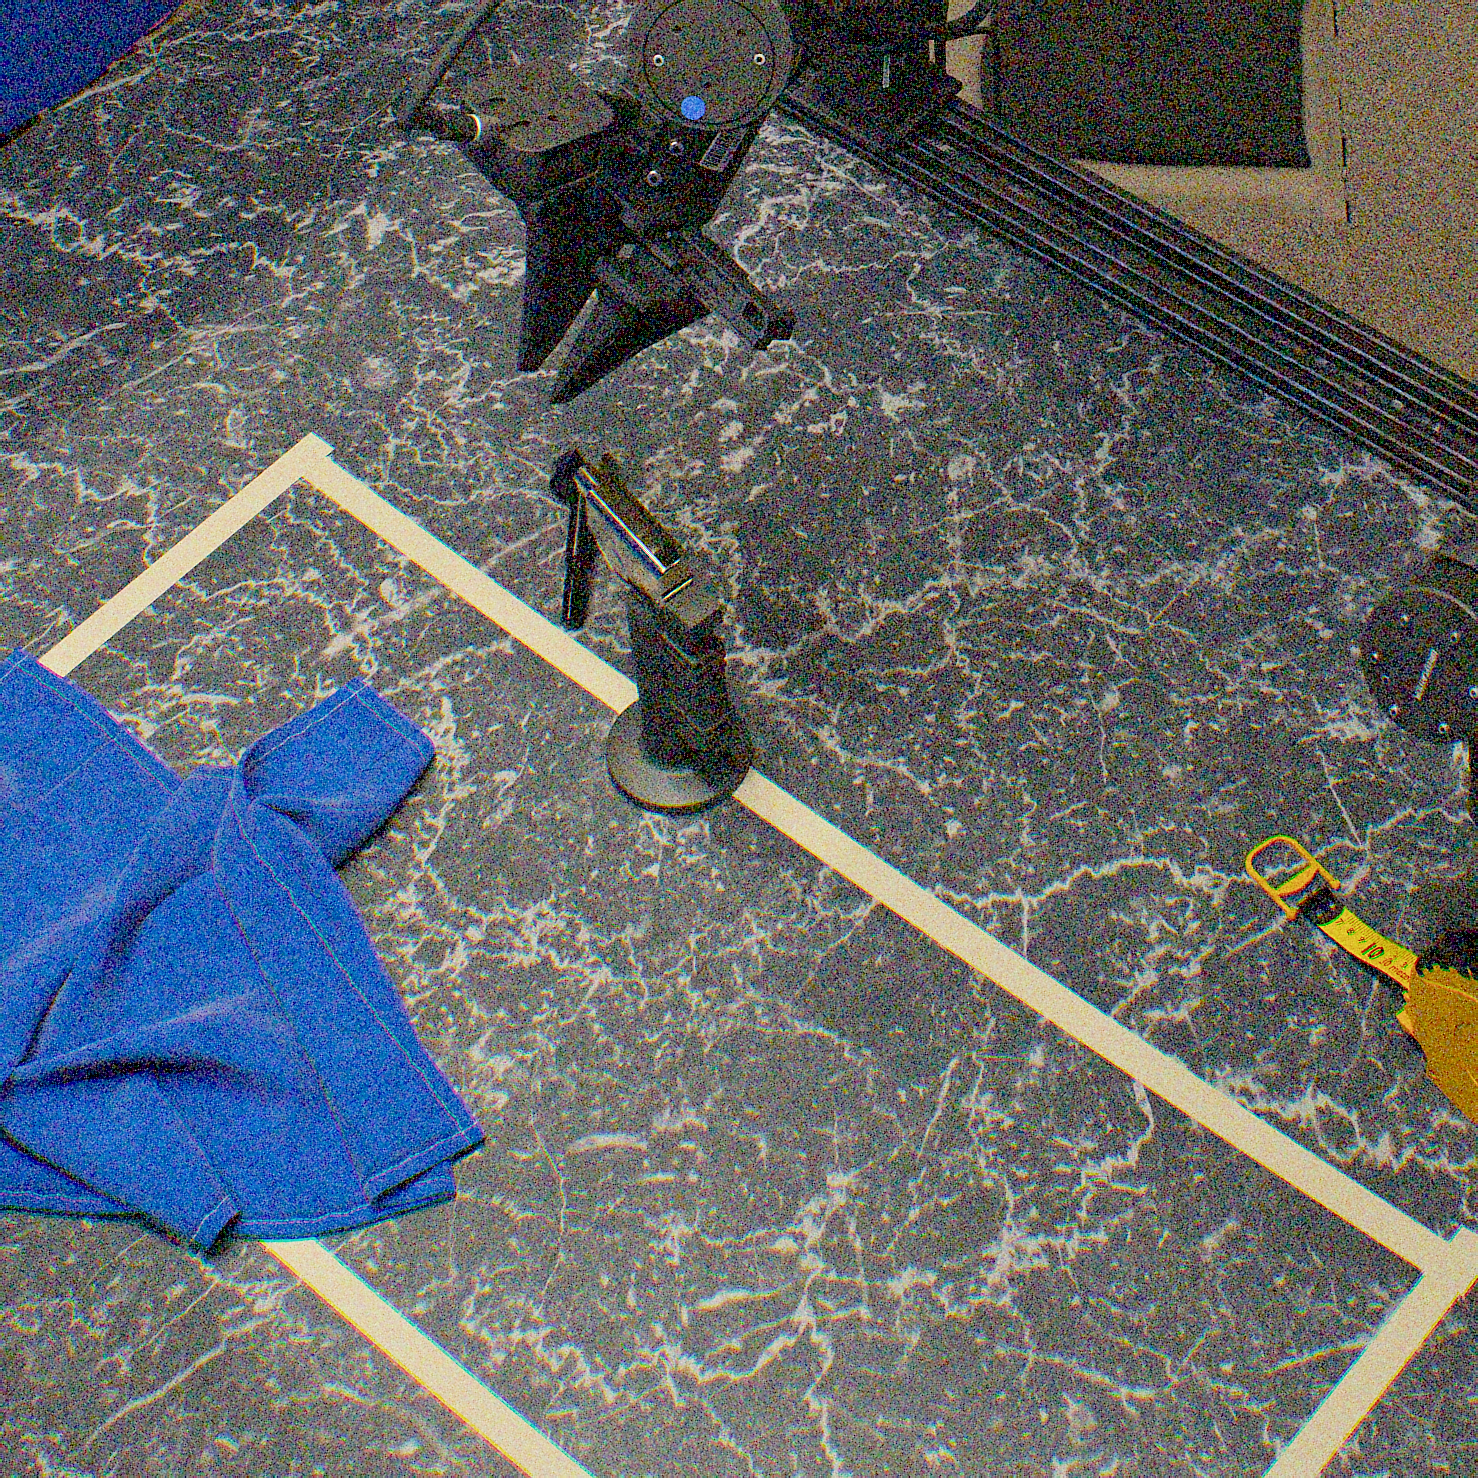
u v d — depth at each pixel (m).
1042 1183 1.243
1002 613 1.470
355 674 1.443
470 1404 1.164
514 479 1.534
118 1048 1.249
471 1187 1.240
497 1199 1.236
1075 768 1.402
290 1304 1.196
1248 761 1.404
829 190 1.686
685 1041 1.295
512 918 1.342
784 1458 1.149
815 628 1.464
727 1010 1.307
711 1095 1.275
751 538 1.506
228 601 1.475
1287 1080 1.278
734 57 1.089
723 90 1.092
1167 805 1.386
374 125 1.727
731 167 1.178
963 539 1.504
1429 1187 1.237
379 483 1.532
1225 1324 1.192
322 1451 1.146
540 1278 1.208
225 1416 1.156
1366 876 1.355
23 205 1.681
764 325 1.148
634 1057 1.289
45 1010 1.280
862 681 1.441
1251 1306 1.198
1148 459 1.541
